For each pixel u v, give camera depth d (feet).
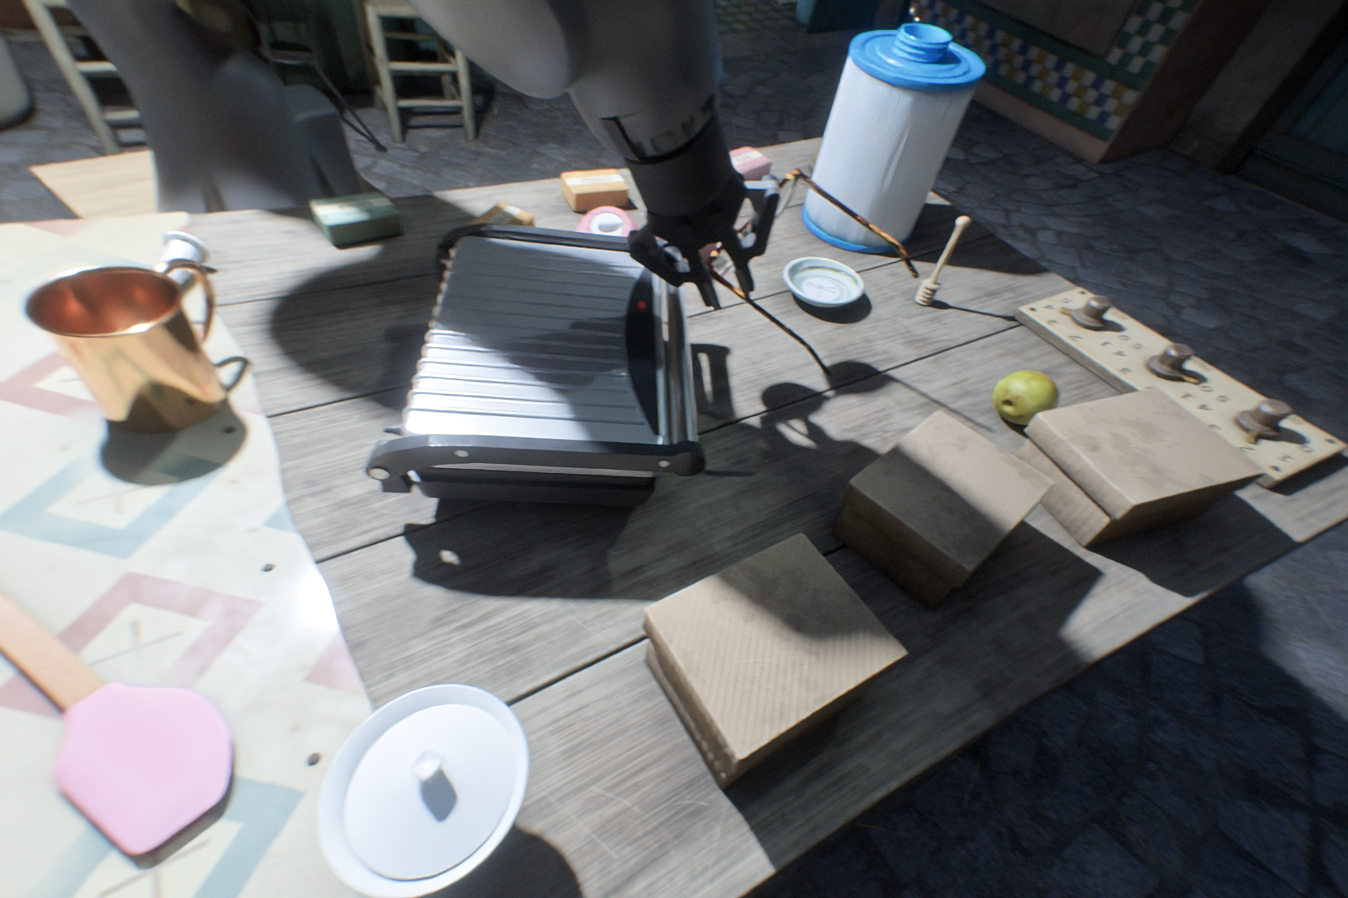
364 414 2.105
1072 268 8.474
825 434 2.306
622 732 1.569
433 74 8.879
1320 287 8.671
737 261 1.971
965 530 1.791
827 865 3.823
